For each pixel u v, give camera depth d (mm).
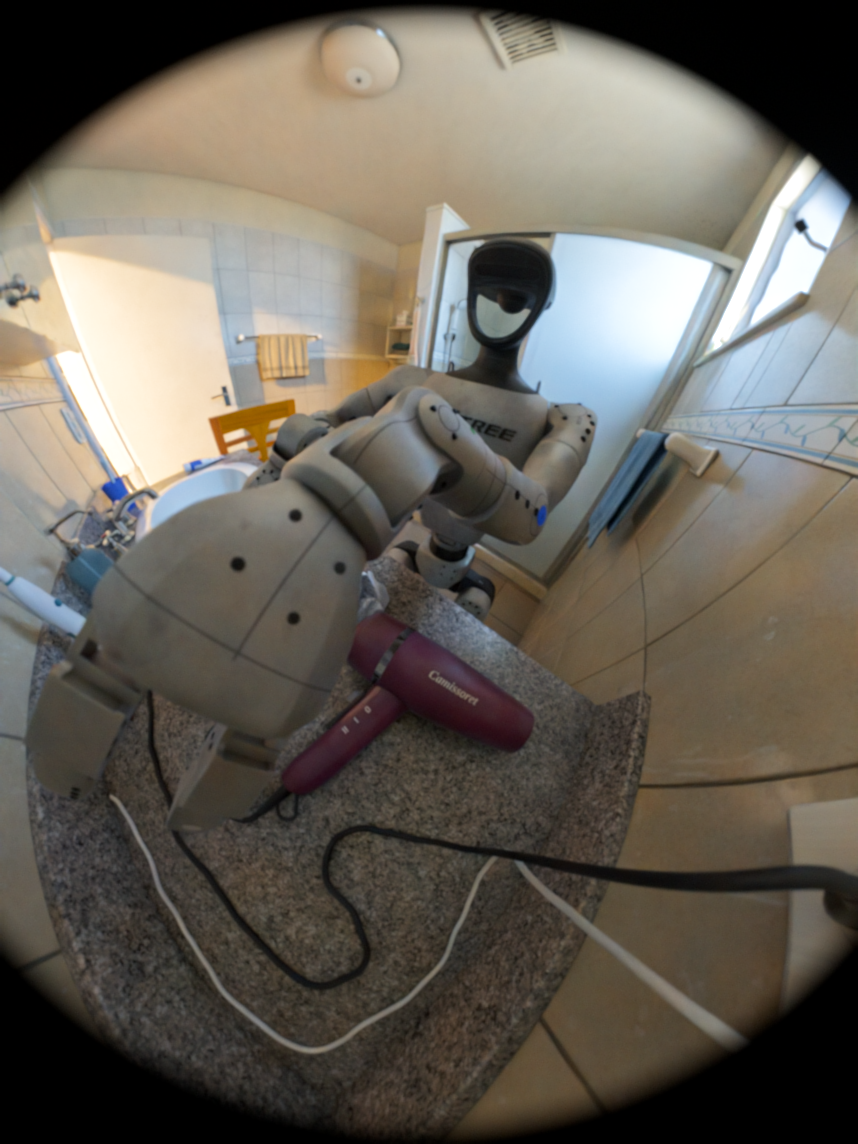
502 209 501
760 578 104
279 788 145
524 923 73
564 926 54
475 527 180
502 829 153
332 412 333
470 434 122
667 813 80
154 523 379
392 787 177
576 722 236
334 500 73
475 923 87
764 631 85
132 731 133
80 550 154
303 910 81
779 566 85
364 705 195
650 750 137
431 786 182
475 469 132
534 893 94
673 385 475
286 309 983
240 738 59
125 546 307
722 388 218
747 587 117
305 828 135
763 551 107
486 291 172
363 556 89
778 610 77
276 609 61
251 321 889
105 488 303
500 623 1319
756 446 130
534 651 822
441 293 760
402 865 126
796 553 70
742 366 151
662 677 183
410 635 221
